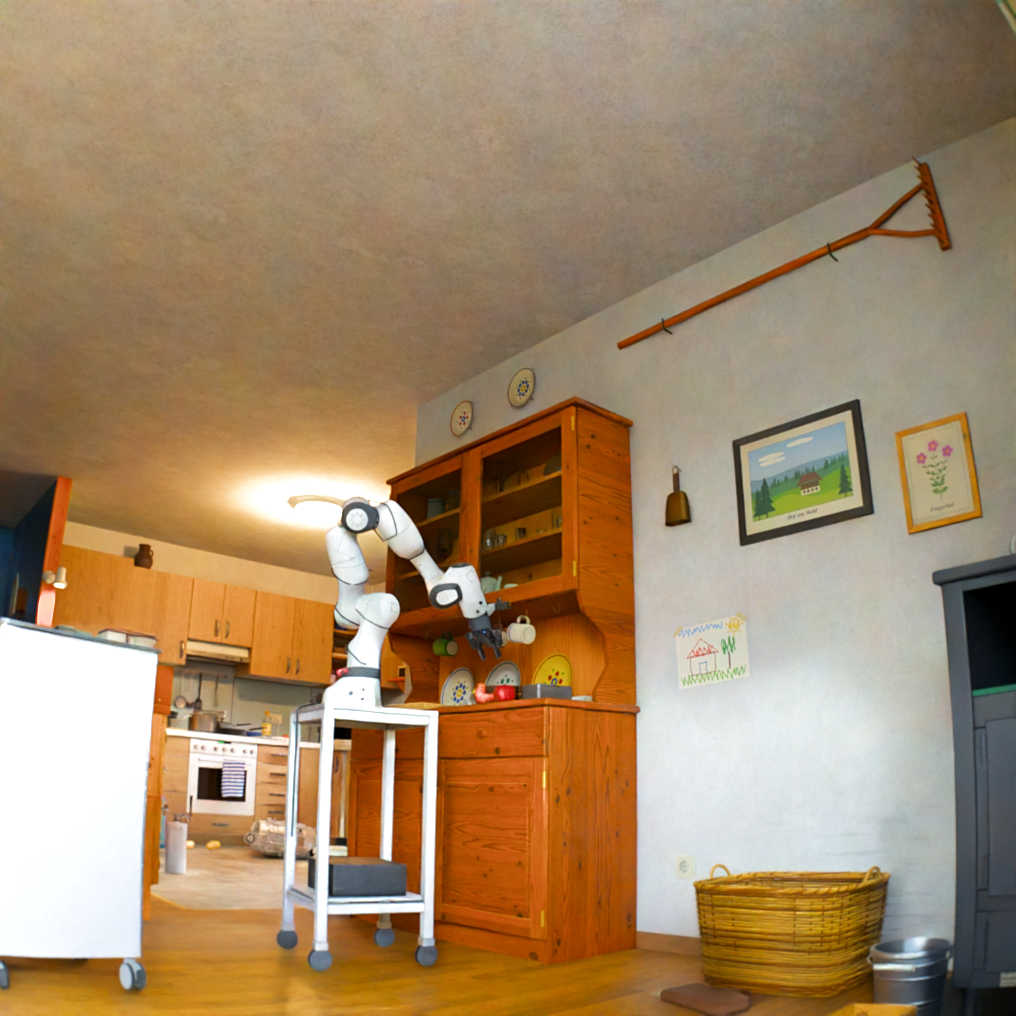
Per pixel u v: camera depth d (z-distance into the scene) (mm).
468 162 2785
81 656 1951
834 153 2642
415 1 2120
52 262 3255
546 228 3137
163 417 4790
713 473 3057
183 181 2832
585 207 3010
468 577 2905
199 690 7212
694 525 3076
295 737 2673
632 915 2833
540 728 2770
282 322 3801
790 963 1988
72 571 6163
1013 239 2303
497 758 2927
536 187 2909
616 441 3317
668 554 3140
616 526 3206
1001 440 2254
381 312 3727
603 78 2398
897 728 2330
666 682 3021
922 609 2353
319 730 7376
